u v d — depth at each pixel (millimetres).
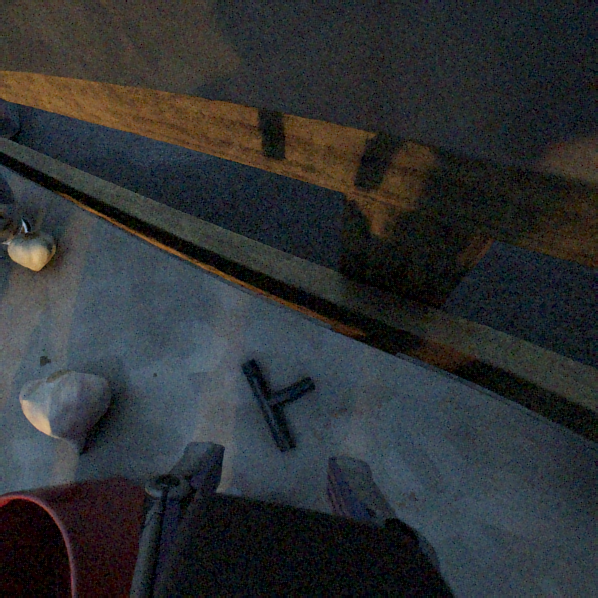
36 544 172
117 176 1536
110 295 307
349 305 352
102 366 266
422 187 165
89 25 66
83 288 320
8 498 135
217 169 1387
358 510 70
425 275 288
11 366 286
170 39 58
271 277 404
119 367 262
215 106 215
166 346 263
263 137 213
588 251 130
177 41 57
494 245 856
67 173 635
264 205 1219
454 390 179
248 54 51
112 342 278
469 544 144
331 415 196
